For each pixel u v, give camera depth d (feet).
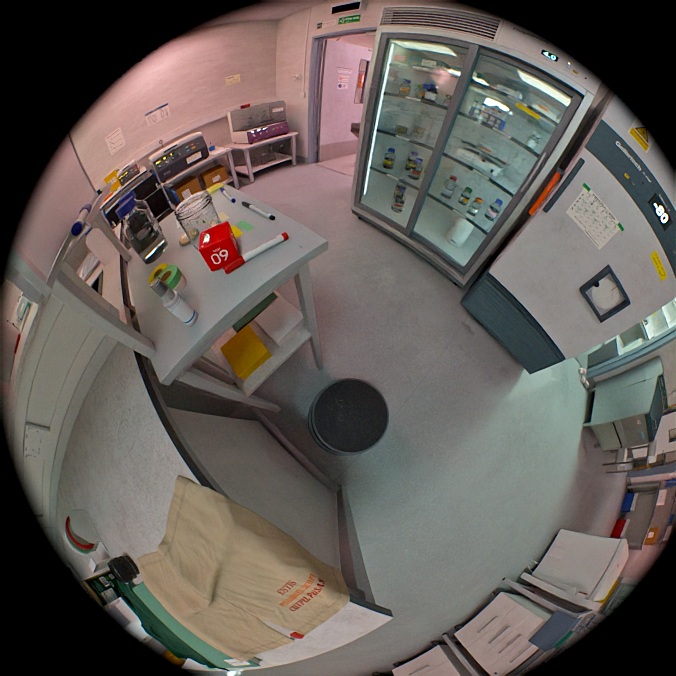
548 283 2.529
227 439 1.669
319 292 4.523
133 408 0.694
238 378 2.105
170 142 2.801
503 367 4.436
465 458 3.593
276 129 4.726
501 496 3.301
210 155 3.984
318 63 2.234
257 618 0.357
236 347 2.053
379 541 2.857
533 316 3.198
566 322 2.617
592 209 1.103
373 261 5.039
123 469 0.541
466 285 5.196
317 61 2.117
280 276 1.124
